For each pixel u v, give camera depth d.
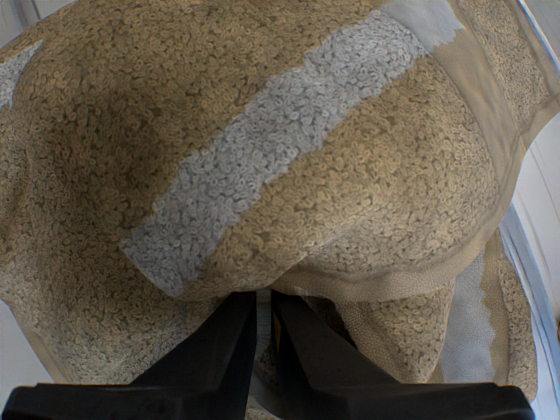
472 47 0.118
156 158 0.087
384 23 0.096
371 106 0.090
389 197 0.089
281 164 0.088
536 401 0.166
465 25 0.119
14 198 0.117
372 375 0.074
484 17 0.126
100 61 0.081
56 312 0.100
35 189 0.102
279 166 0.088
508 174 0.116
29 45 0.107
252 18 0.092
